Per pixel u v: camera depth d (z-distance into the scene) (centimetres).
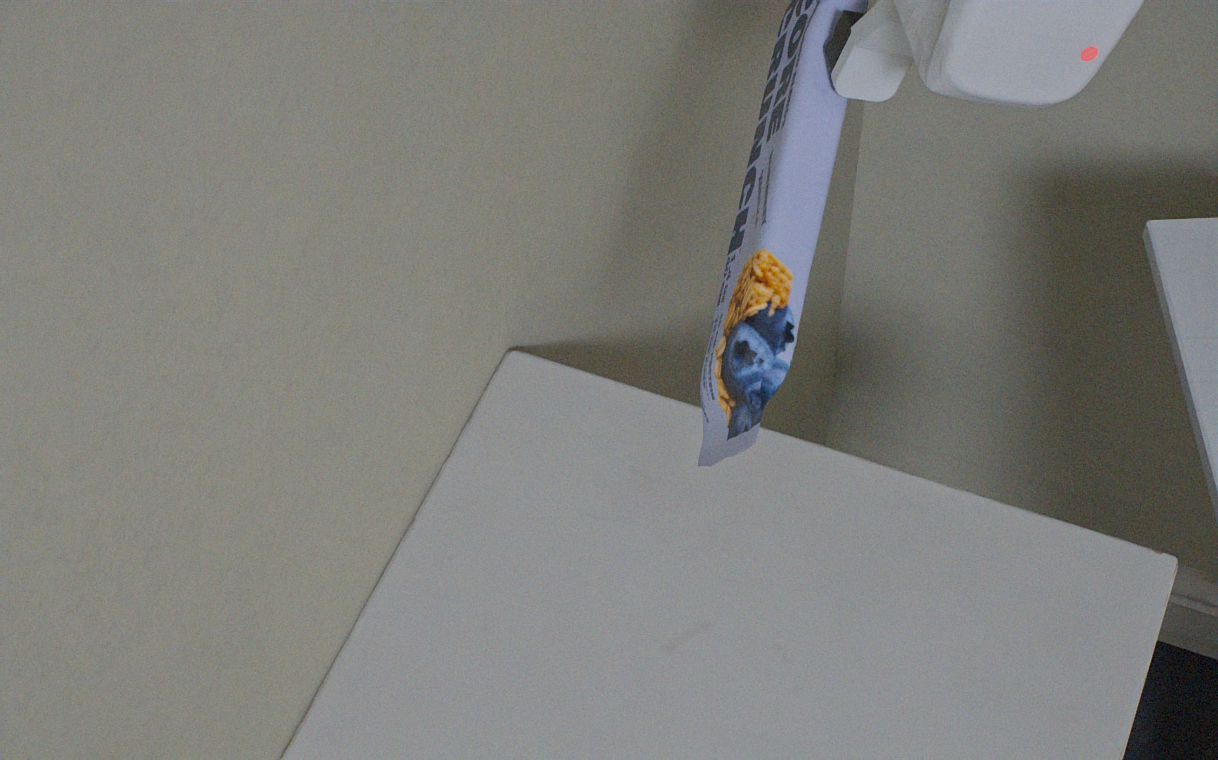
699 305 109.3
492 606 72.1
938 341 155.1
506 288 76.9
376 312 65.1
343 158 59.0
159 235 49.9
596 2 76.8
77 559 50.9
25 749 51.3
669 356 106.2
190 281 52.2
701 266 106.9
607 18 78.7
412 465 72.8
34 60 42.4
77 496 49.9
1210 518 158.7
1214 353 87.9
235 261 54.3
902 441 166.4
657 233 96.1
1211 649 169.3
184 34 48.1
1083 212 139.0
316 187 57.8
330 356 62.5
